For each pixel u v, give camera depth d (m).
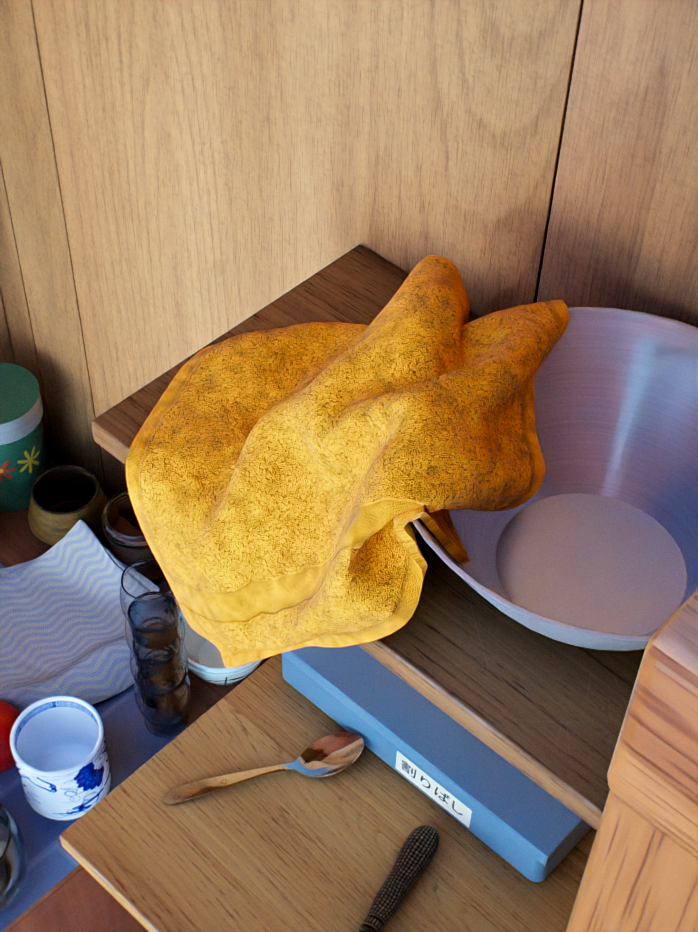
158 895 0.973
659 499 0.733
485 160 0.773
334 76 0.822
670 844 0.160
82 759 1.137
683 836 0.153
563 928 0.963
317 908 0.969
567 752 0.643
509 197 0.775
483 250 0.813
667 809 0.152
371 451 0.665
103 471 1.372
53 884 1.082
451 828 1.012
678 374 0.723
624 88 0.680
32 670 1.202
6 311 1.326
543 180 0.750
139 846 0.997
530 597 0.698
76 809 1.091
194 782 1.027
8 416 1.253
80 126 1.052
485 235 0.805
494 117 0.750
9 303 1.312
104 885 0.987
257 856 0.994
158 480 0.748
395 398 0.648
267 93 0.875
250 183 0.939
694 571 0.706
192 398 0.776
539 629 0.624
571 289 0.780
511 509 0.733
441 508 0.630
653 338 0.723
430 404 0.639
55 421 1.386
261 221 0.954
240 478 0.712
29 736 1.103
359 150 0.842
